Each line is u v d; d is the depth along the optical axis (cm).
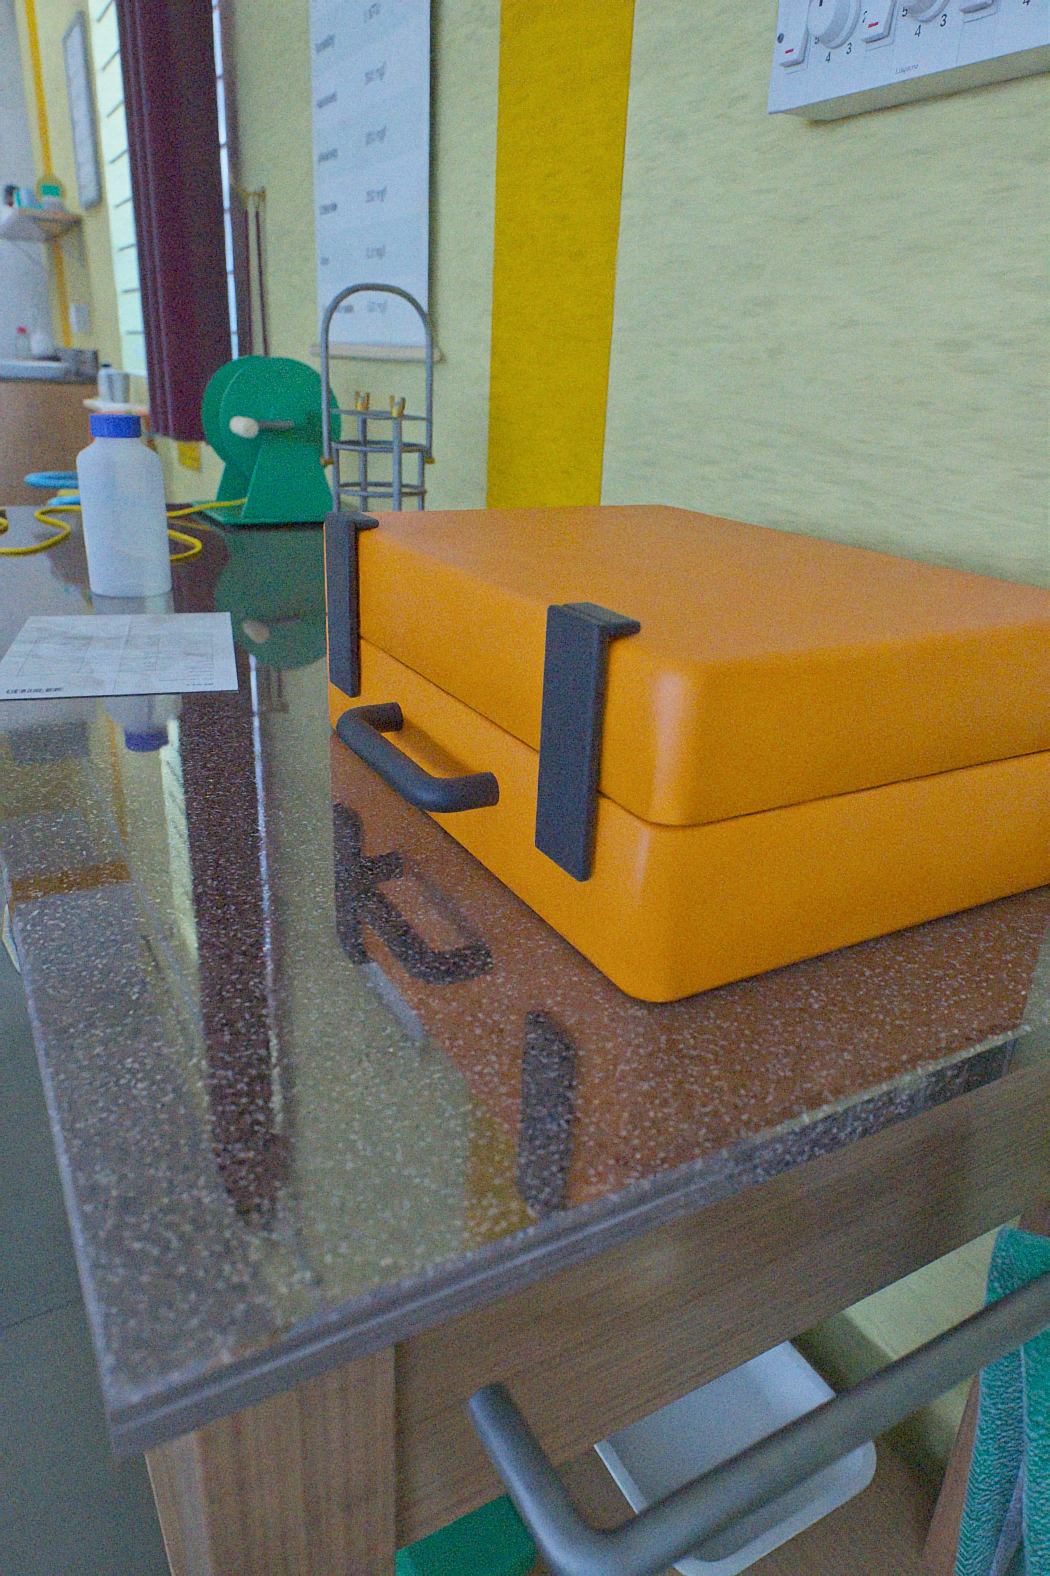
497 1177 30.7
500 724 45.1
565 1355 38.5
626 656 36.1
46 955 40.7
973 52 58.7
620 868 38.3
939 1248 50.8
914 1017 39.3
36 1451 102.2
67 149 352.1
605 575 47.6
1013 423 64.8
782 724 36.8
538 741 42.4
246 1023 37.1
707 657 34.8
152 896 45.4
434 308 131.6
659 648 35.6
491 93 112.3
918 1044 37.7
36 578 104.5
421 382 138.1
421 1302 27.6
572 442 108.2
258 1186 29.9
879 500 74.8
